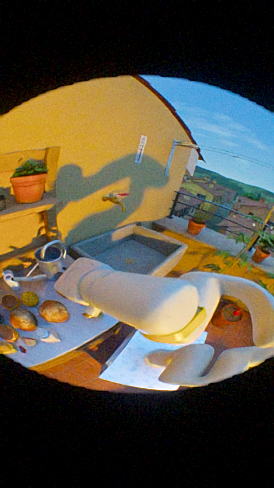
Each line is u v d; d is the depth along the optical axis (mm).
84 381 344
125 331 971
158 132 711
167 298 106
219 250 913
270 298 123
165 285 119
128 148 658
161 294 109
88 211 742
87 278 186
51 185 453
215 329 1013
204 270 1304
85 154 516
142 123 578
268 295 128
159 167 966
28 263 518
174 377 126
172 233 1353
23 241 525
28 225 513
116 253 981
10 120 159
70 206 637
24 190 308
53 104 212
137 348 396
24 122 212
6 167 288
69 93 192
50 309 333
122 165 715
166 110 586
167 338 110
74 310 405
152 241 1063
